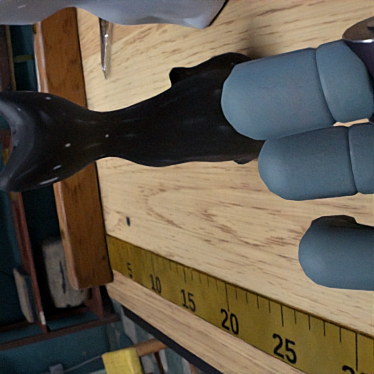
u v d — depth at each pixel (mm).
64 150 190
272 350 258
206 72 216
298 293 234
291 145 94
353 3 173
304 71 76
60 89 439
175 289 352
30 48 3206
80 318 3487
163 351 2677
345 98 75
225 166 271
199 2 233
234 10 237
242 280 276
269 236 247
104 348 3580
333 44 76
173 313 366
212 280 303
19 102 189
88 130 196
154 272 379
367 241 93
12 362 3285
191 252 324
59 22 433
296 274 234
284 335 247
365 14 169
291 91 77
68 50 439
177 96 209
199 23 252
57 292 3088
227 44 248
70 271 464
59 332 3055
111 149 206
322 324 220
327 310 218
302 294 232
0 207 3198
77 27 443
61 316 3377
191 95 208
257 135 85
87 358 3526
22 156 186
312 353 229
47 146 187
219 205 284
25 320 3281
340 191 93
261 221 251
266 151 97
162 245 361
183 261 336
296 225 228
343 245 94
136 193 387
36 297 2983
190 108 207
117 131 203
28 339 2970
